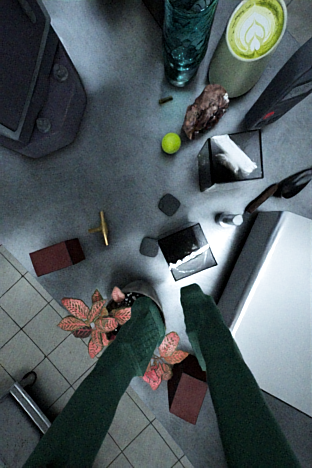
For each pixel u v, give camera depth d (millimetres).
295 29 1143
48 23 274
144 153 348
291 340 266
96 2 343
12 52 240
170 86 339
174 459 1310
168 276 354
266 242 269
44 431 1186
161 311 269
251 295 267
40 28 262
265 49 262
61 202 364
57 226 367
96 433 76
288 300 264
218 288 348
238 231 341
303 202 330
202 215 344
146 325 117
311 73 215
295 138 327
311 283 261
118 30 342
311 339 264
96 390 82
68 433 70
